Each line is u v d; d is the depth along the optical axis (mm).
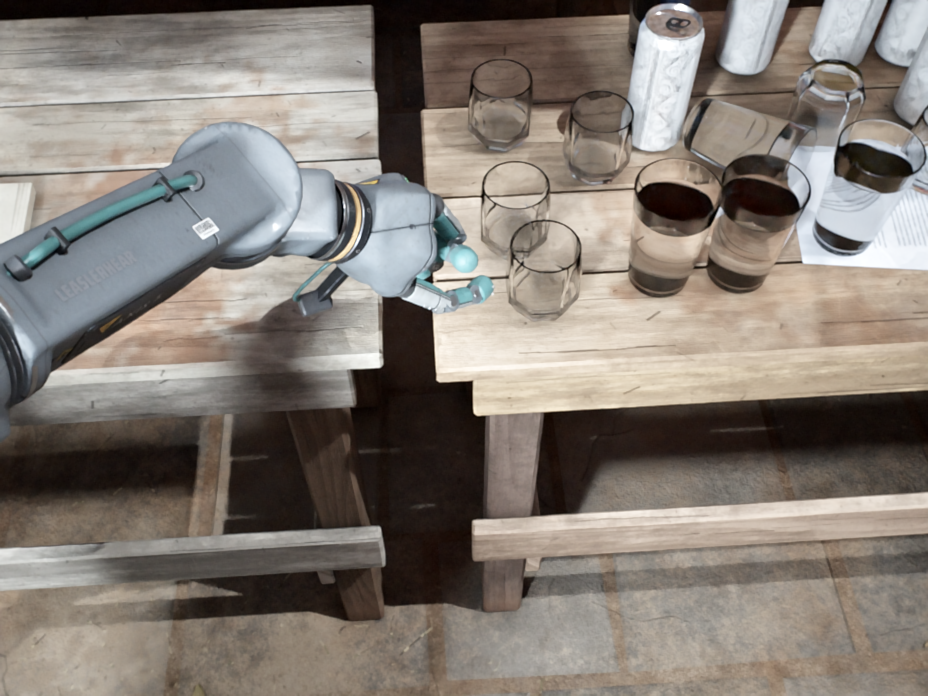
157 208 526
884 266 948
